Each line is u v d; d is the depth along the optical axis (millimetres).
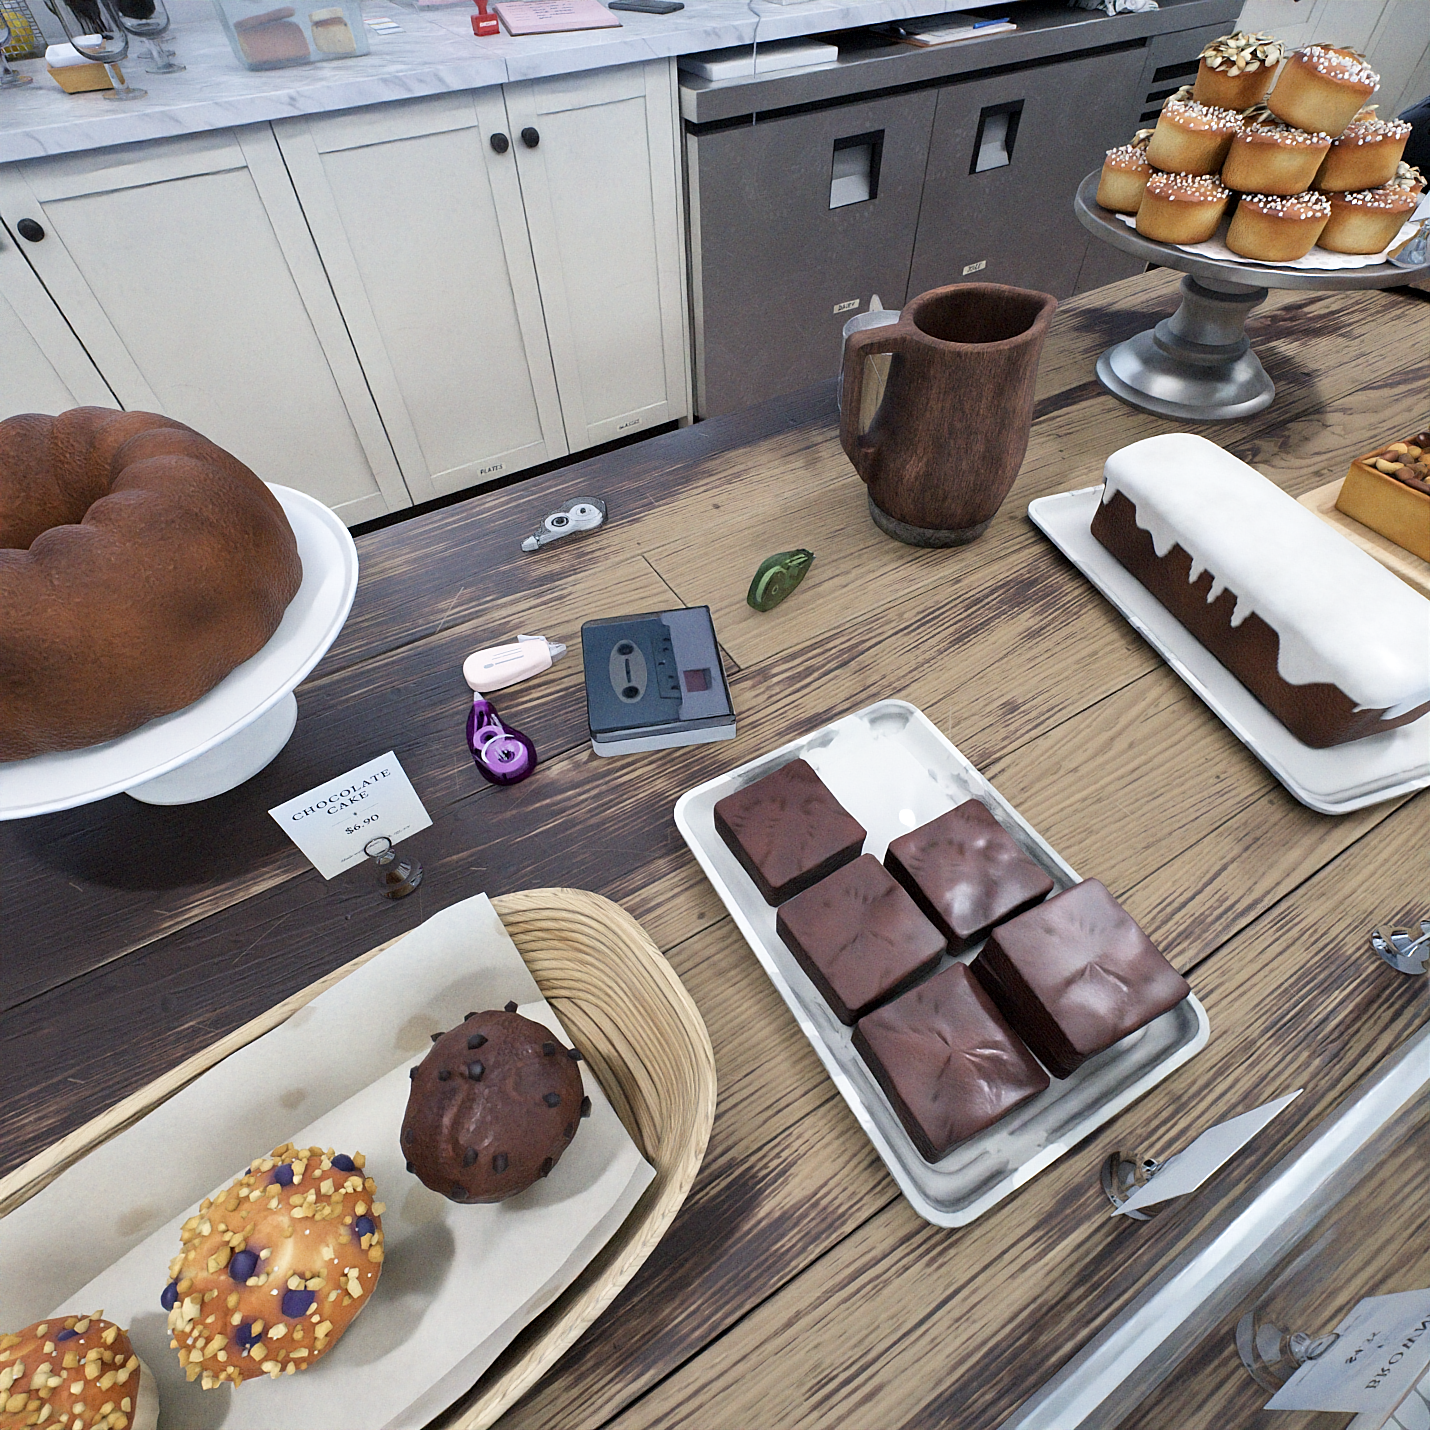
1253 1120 306
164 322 1435
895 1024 390
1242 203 648
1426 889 464
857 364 575
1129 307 972
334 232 1473
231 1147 355
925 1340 335
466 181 1537
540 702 573
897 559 669
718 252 1833
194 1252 287
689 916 462
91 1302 333
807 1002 423
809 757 526
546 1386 328
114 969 448
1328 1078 398
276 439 1664
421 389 1753
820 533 694
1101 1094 387
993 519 702
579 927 391
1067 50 1961
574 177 1633
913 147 1919
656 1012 371
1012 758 531
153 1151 334
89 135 1199
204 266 1412
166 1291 283
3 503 437
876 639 607
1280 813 499
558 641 613
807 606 633
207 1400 312
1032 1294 344
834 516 709
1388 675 467
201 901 475
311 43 1517
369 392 1692
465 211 1570
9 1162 386
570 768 534
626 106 1597
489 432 1904
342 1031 365
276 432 1655
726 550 681
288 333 1548
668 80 1598
